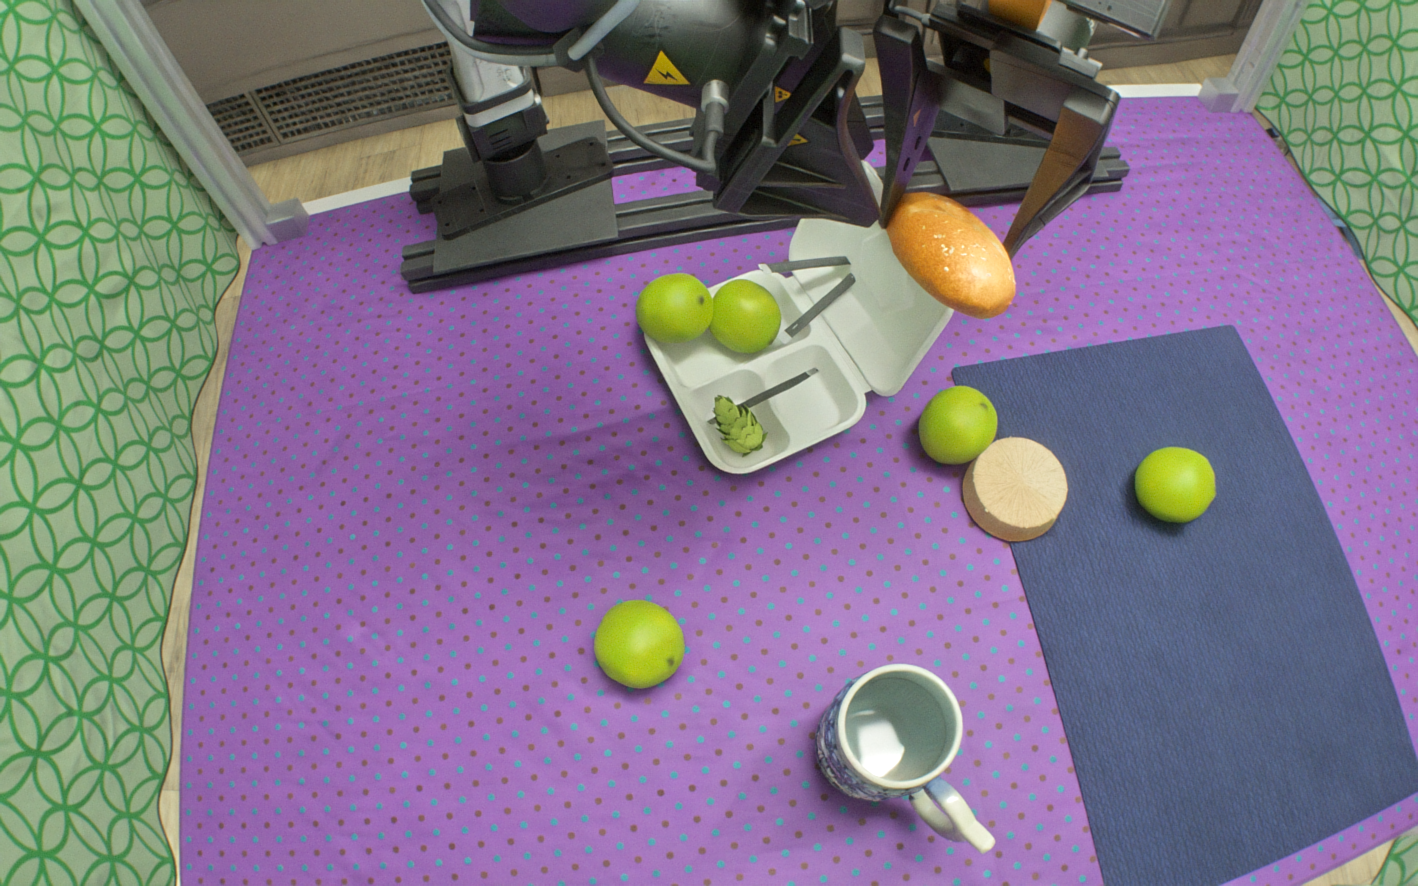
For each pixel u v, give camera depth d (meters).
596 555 0.654
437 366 0.758
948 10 0.314
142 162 0.664
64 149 0.553
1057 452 0.669
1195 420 0.675
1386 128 0.678
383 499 0.690
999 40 0.301
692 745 0.575
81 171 0.578
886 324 0.685
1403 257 0.694
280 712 0.597
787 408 0.709
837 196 0.348
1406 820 0.480
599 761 0.572
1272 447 0.655
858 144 0.381
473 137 0.662
